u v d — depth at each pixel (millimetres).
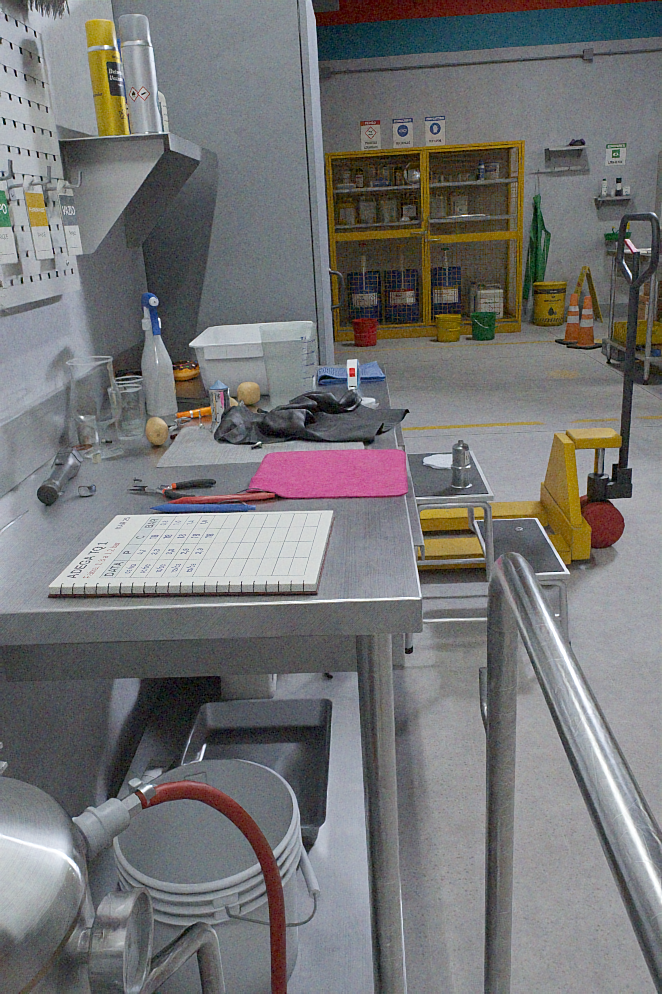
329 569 860
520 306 8507
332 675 1962
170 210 1991
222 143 1936
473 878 1593
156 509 1065
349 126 8716
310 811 1511
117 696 1690
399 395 5920
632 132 8627
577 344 7459
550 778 1859
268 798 1244
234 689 1846
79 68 1617
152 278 2047
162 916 1049
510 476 3977
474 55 8446
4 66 1271
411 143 8745
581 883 1566
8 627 813
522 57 8434
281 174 1954
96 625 809
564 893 1546
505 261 9090
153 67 1440
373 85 8576
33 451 1282
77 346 1541
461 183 8172
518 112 8607
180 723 1808
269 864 670
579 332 7429
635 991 1346
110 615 804
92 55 1435
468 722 2081
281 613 796
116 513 1072
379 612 792
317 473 1182
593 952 1420
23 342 1299
